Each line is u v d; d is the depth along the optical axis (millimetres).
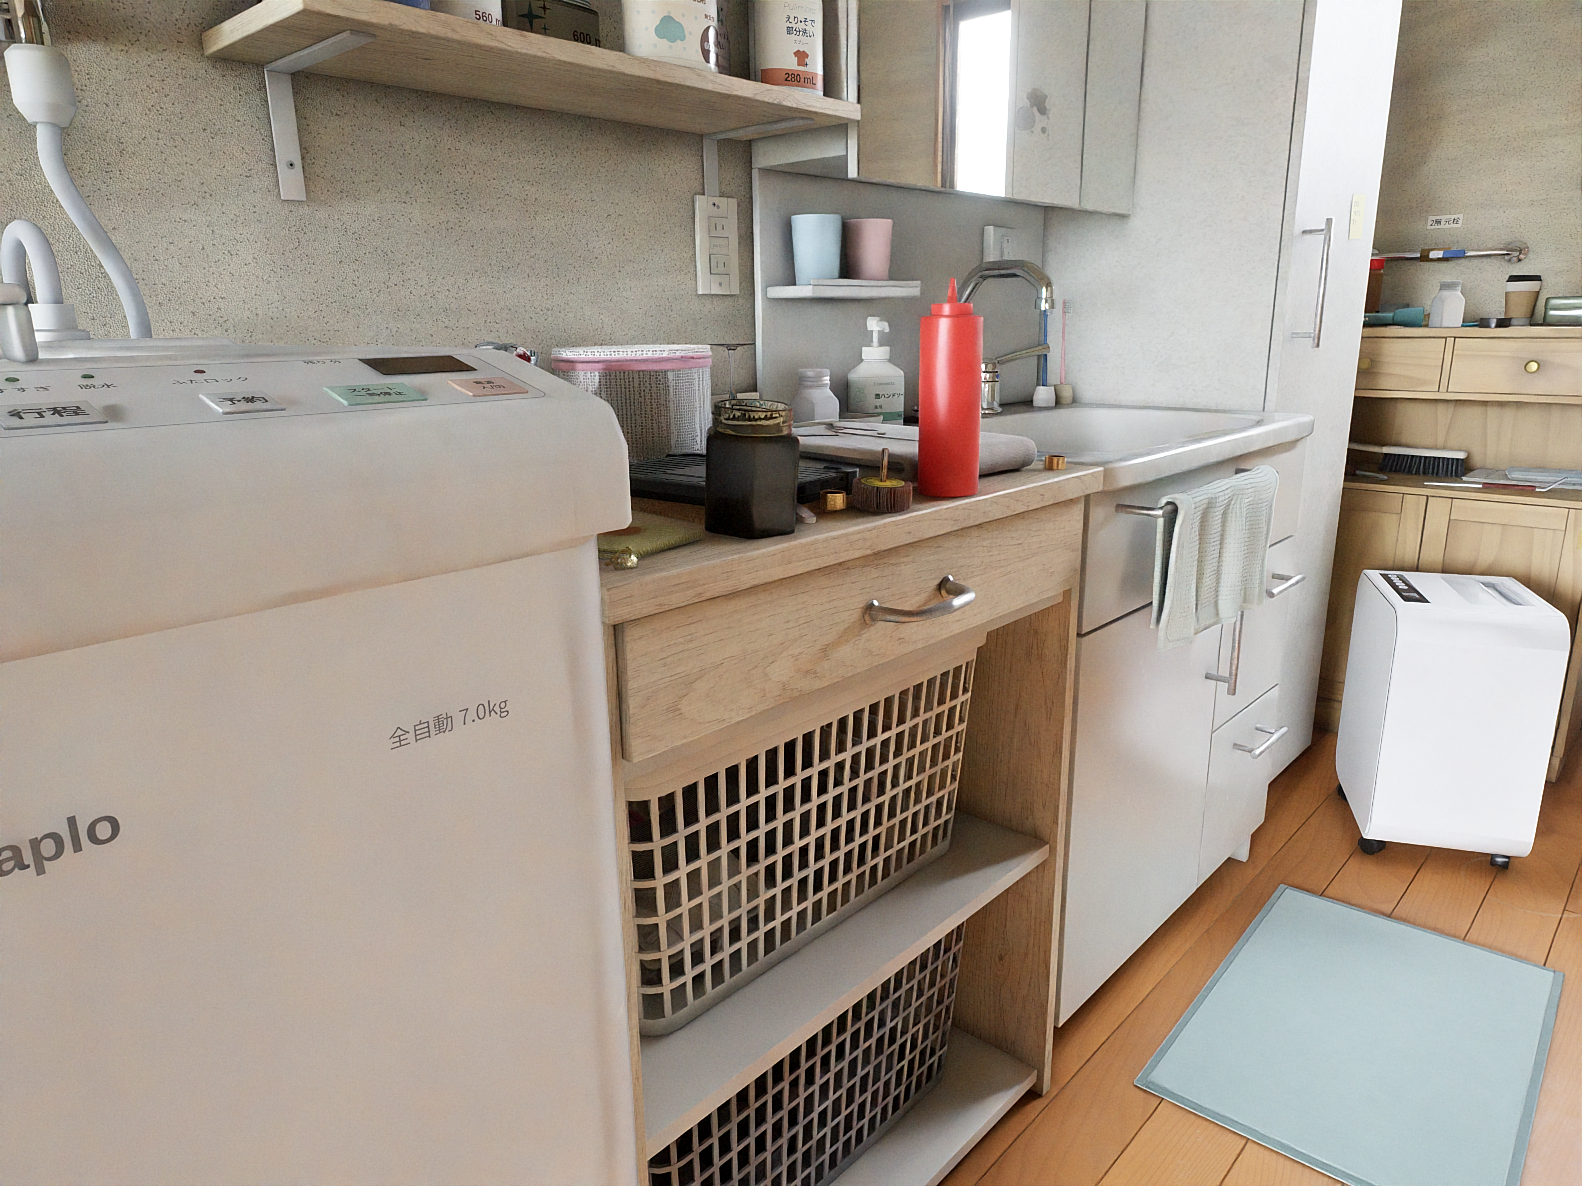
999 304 1839
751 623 757
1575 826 1981
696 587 694
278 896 411
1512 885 1781
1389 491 2257
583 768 516
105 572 346
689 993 911
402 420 427
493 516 451
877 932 1057
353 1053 447
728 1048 892
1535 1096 1296
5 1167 356
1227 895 1763
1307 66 1581
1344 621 2376
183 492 361
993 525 984
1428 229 2440
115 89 848
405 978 460
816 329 1497
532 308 1165
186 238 903
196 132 895
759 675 773
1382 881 1800
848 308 1541
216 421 384
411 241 1051
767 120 1213
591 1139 562
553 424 475
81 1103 370
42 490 334
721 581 710
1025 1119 1278
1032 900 1265
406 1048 466
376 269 1029
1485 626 1698
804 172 1415
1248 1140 1245
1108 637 1235
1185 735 1480
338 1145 449
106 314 869
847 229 1466
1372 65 1788
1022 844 1229
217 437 376
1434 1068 1344
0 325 411
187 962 389
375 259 1027
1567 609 2084
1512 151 2305
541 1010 521
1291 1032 1415
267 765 399
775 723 901
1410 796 1790
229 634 381
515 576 468
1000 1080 1294
